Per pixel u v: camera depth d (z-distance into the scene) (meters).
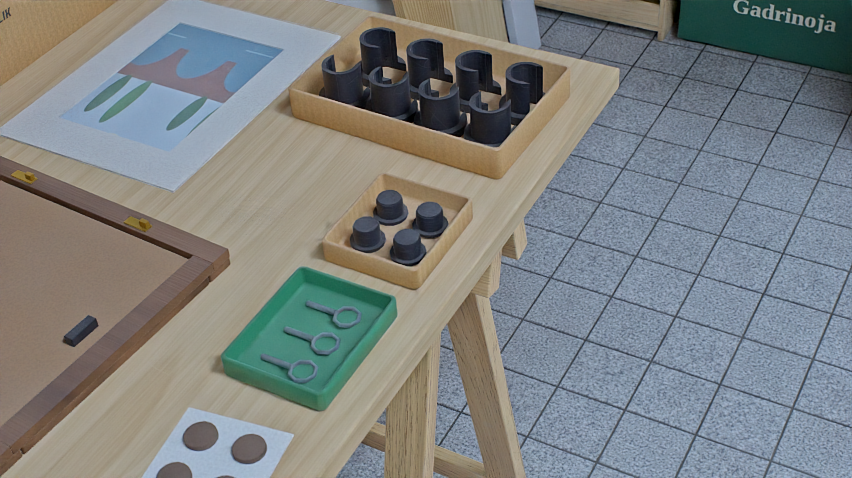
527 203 0.950
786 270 1.943
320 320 0.847
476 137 0.975
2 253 0.909
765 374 1.781
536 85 1.013
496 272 0.984
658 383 1.779
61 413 0.792
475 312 1.126
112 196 0.971
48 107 1.069
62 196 0.949
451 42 1.067
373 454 1.712
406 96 1.005
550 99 0.997
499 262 0.983
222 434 0.776
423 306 0.855
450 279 0.875
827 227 2.014
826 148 2.172
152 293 0.859
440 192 0.922
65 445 0.780
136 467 0.762
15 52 1.106
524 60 1.037
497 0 2.315
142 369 0.826
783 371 1.783
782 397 1.746
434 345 1.045
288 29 1.144
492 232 0.911
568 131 1.000
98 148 1.018
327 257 0.892
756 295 1.904
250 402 0.797
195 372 0.821
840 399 1.737
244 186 0.971
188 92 1.076
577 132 1.011
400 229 0.915
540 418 1.743
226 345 0.838
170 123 1.042
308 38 1.130
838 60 2.322
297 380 0.800
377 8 2.073
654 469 1.663
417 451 1.099
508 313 1.907
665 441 1.698
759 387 1.763
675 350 1.827
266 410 0.791
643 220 2.055
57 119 1.054
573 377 1.798
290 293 0.863
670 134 2.231
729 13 2.372
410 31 1.085
